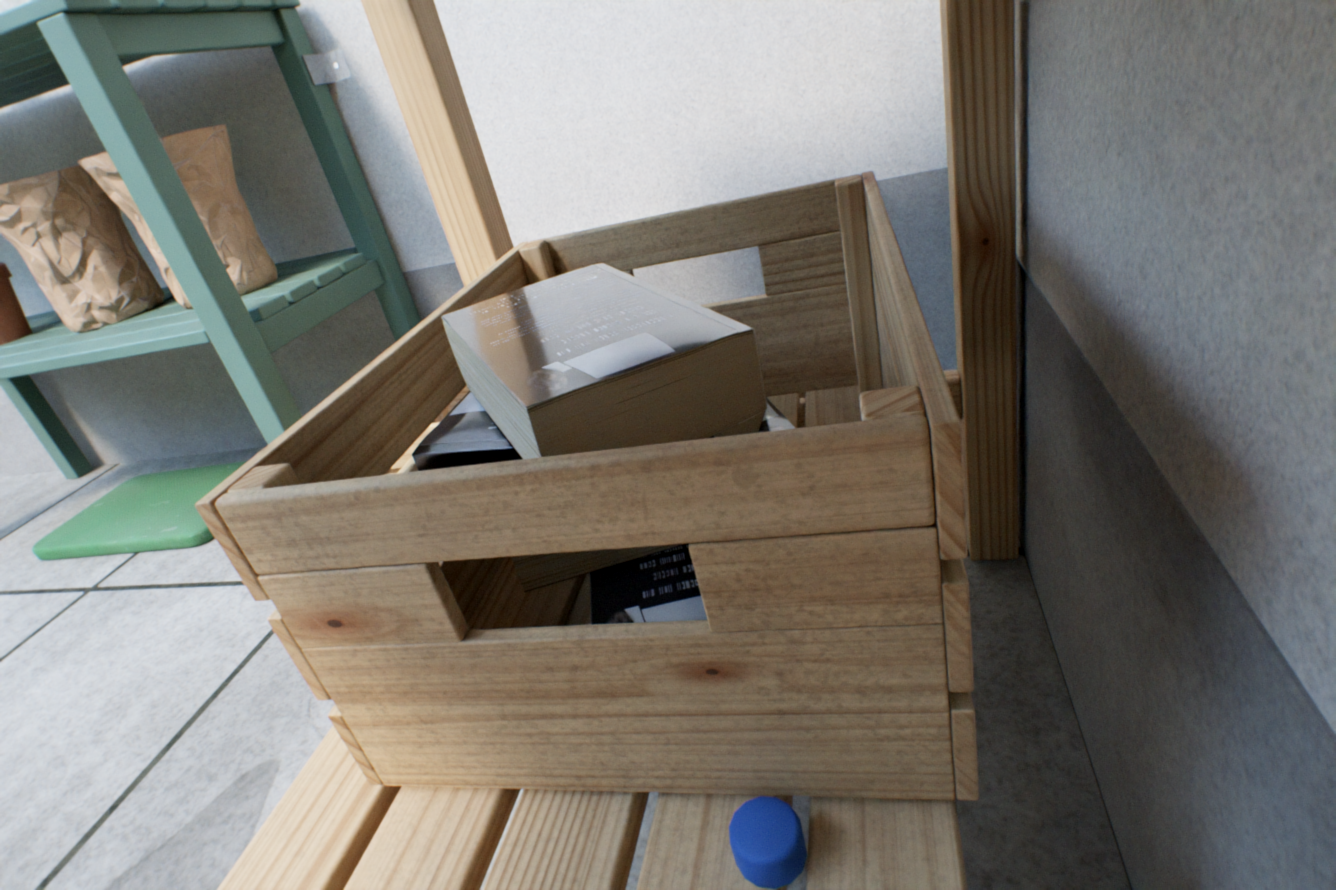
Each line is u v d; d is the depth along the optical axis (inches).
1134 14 12.88
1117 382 15.82
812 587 10.44
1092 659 20.05
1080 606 20.83
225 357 36.42
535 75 41.38
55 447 63.44
